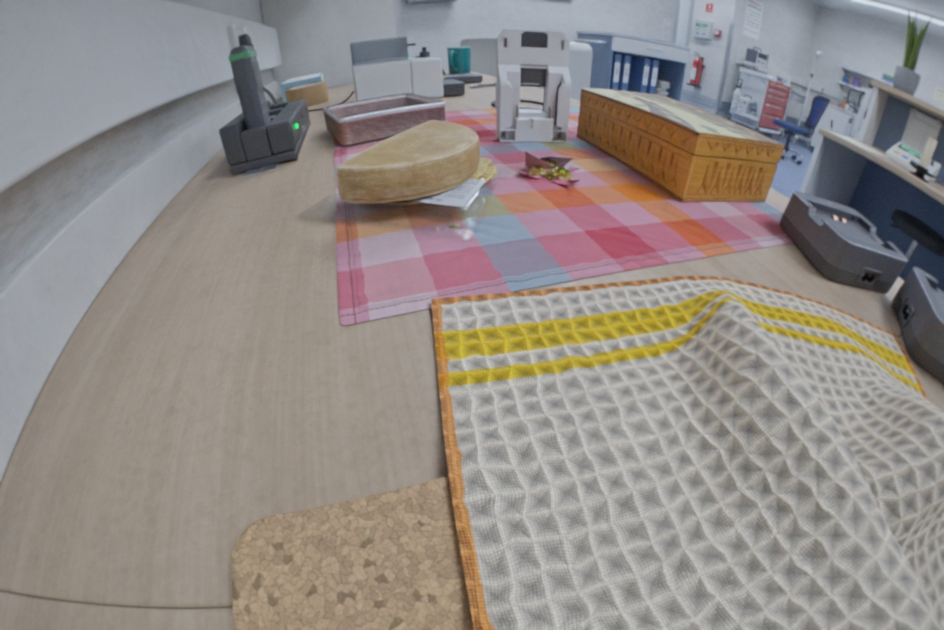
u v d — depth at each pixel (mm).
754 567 71
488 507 104
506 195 279
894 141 1023
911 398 86
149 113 321
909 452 68
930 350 119
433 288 194
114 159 261
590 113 375
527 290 191
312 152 417
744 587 68
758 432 96
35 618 61
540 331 165
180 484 114
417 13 1935
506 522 100
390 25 1019
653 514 97
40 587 71
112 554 89
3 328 120
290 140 374
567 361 151
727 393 112
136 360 163
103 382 151
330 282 204
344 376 153
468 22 2045
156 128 340
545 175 312
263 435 132
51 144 138
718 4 3325
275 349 166
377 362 158
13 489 98
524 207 263
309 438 131
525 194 281
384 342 167
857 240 174
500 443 121
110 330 183
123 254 254
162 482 114
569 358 152
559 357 153
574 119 505
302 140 439
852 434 99
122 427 131
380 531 102
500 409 134
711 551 82
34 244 162
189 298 202
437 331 167
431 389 147
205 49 383
